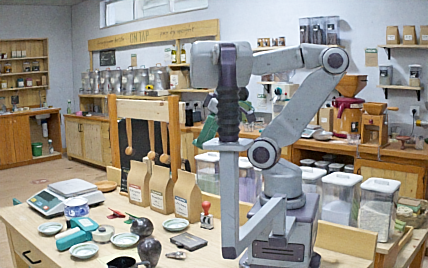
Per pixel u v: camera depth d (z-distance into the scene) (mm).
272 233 837
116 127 2060
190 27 4915
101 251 1240
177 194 1518
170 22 5257
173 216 1564
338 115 3248
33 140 6799
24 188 4917
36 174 5648
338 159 3857
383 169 2887
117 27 6108
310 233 938
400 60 3290
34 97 6735
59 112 7160
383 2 3304
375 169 2933
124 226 1460
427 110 2873
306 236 940
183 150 4492
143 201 1662
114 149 2062
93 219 1527
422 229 1508
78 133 6172
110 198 1794
